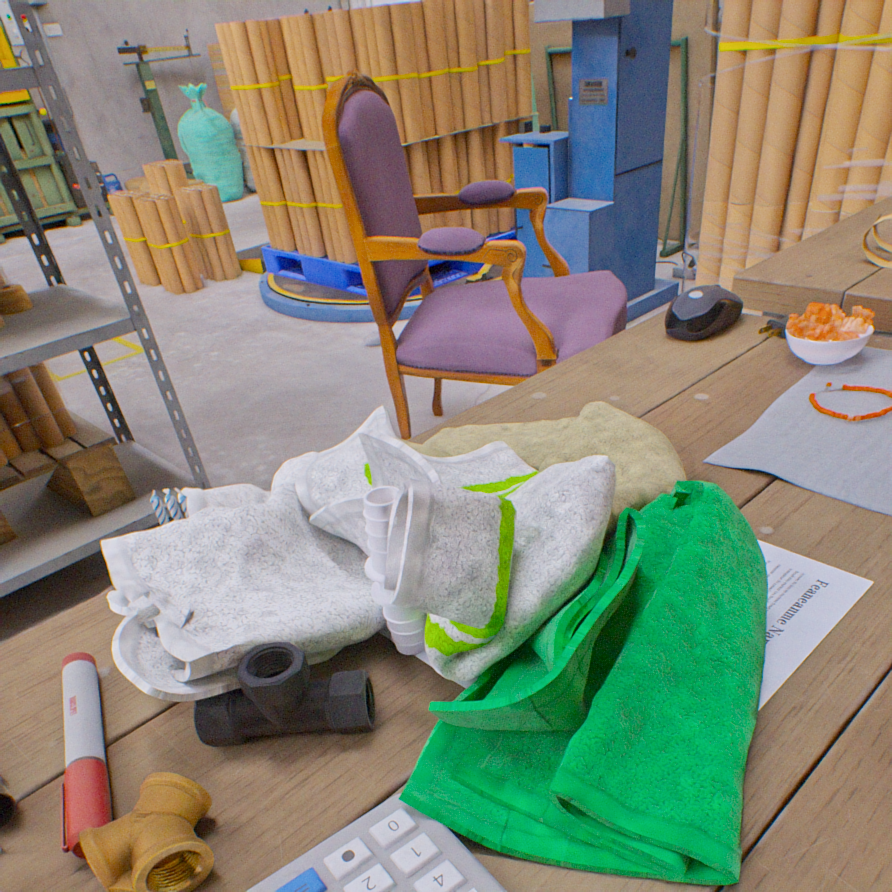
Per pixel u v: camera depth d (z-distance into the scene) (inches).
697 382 25.39
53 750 14.52
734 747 12.32
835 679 14.18
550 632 13.16
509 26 126.85
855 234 37.26
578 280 79.43
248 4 264.95
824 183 58.12
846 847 11.47
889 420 21.89
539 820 12.09
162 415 108.14
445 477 17.80
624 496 15.04
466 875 11.00
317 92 128.18
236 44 125.62
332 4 285.26
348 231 132.21
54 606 73.25
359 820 12.05
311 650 14.62
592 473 13.31
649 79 102.42
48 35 228.57
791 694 13.99
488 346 71.97
